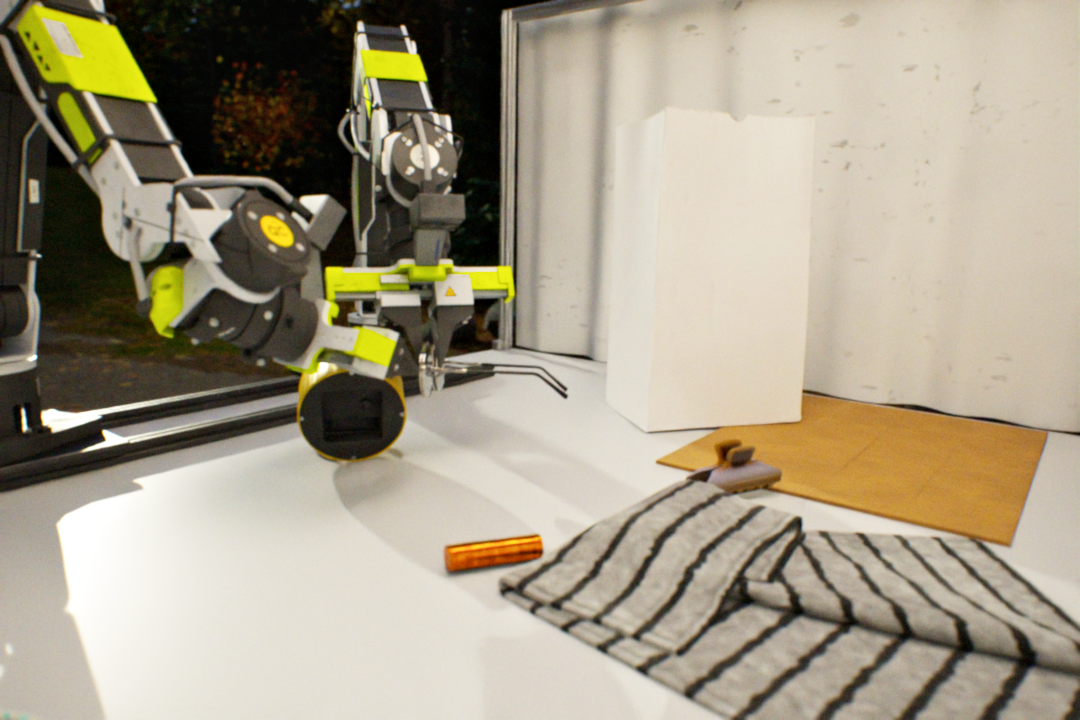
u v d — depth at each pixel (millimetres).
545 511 667
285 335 600
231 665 431
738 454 695
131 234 552
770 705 399
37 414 743
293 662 435
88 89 565
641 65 1266
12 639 452
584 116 1353
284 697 404
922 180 1036
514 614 493
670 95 1237
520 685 418
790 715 392
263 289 555
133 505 661
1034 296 974
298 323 611
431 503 680
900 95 1028
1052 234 951
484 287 770
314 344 619
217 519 635
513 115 1404
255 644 452
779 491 724
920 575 551
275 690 409
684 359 909
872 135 1061
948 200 1031
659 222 862
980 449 868
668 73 1235
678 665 433
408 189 701
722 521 580
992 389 1024
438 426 930
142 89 612
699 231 886
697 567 516
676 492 617
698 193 877
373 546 590
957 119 1010
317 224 620
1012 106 956
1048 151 945
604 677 427
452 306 743
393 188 724
